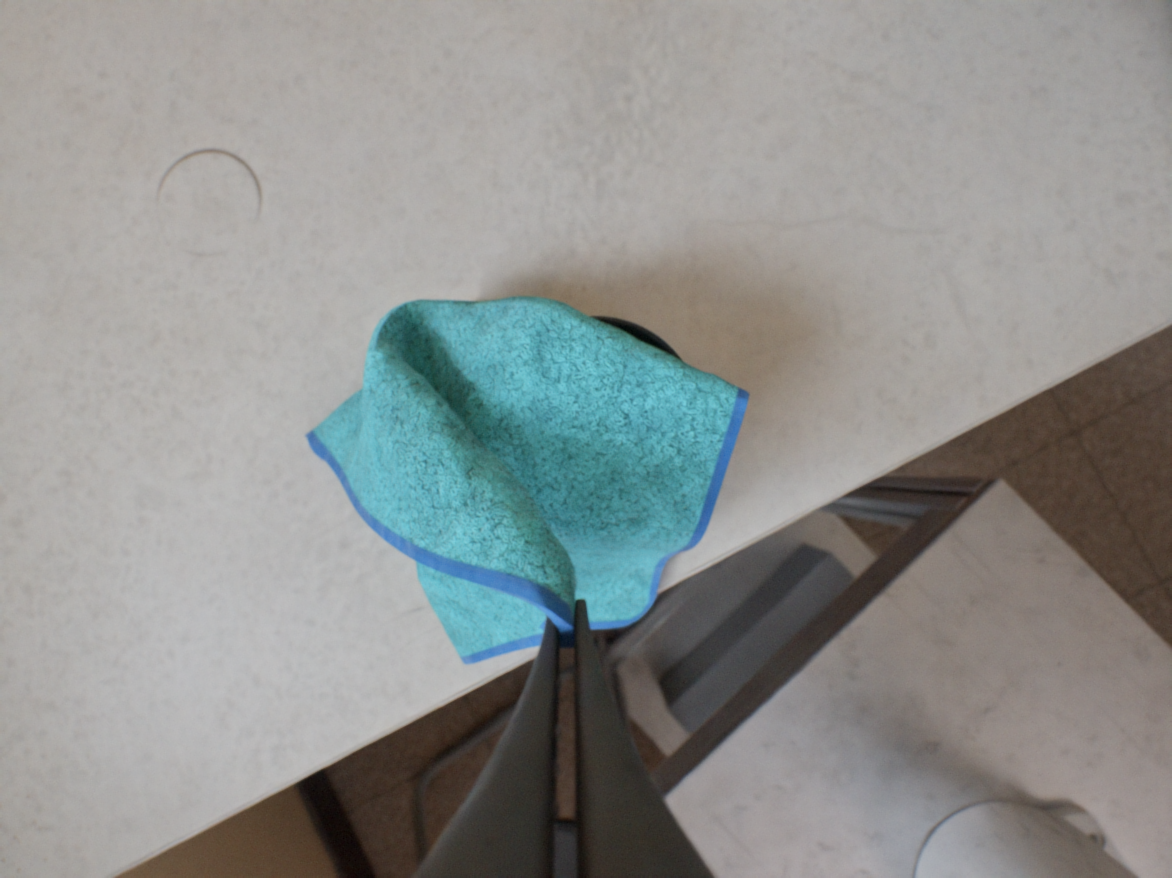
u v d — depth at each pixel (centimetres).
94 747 31.0
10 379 31.9
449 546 18.1
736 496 30.2
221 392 31.5
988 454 103.5
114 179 32.2
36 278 32.1
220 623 31.0
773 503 30.2
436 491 19.2
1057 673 45.6
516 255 31.2
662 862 9.7
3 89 32.6
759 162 30.9
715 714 51.2
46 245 32.2
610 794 10.8
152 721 30.9
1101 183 30.2
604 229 31.1
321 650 30.7
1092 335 29.9
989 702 45.7
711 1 31.3
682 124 31.1
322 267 31.5
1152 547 101.8
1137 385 103.0
